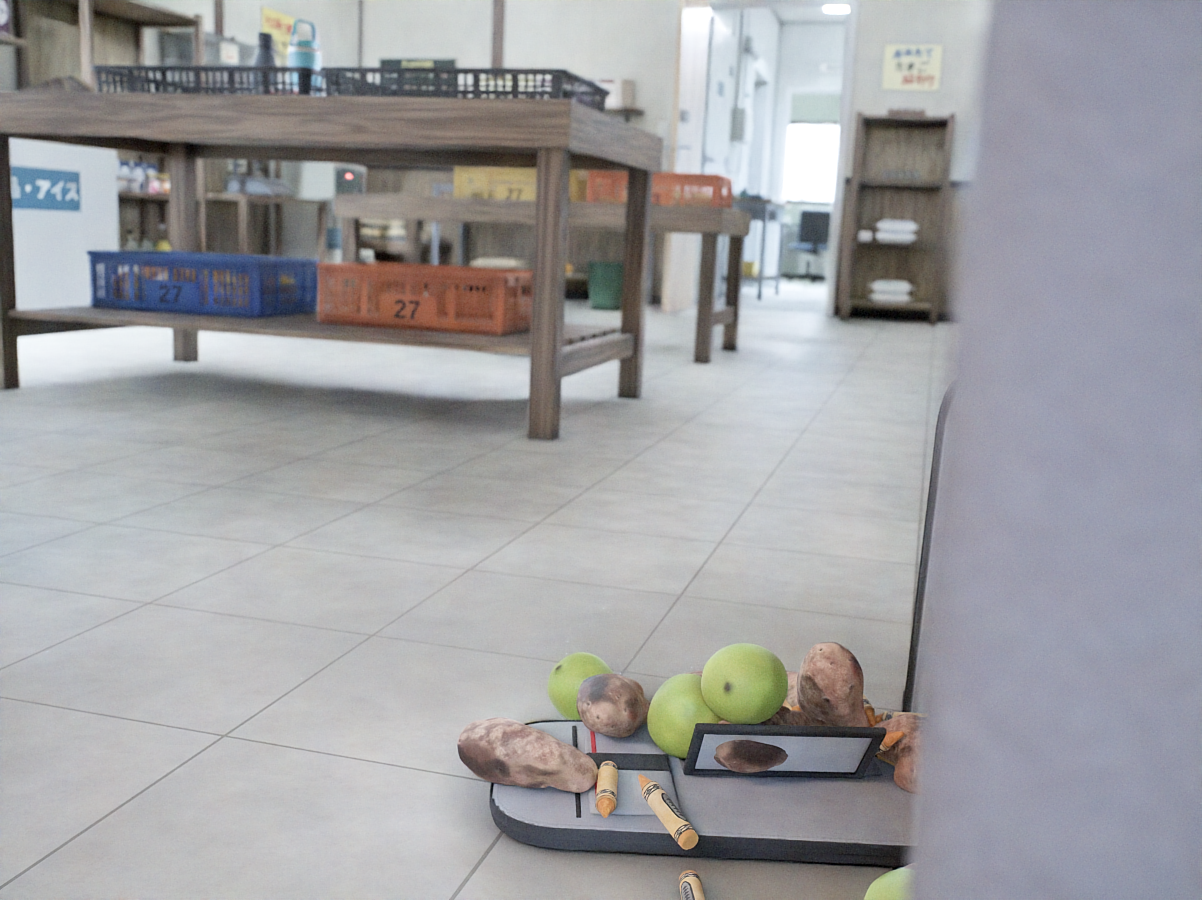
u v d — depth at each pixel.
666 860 0.907
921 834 0.191
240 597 1.491
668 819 0.898
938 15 7.578
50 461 2.247
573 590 1.583
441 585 1.576
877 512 2.133
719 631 1.442
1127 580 0.157
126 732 1.088
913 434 3.052
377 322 3.048
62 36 5.754
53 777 0.995
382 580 1.589
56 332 3.287
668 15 8.033
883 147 7.785
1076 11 0.154
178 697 1.172
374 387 3.475
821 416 3.298
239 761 1.040
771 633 1.443
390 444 2.580
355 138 2.697
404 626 1.408
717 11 9.036
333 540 1.778
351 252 4.877
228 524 1.844
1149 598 0.156
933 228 7.782
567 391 3.580
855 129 7.443
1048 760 0.168
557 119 2.564
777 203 9.912
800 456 2.661
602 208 4.543
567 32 8.237
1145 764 0.159
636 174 3.361
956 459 0.179
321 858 0.887
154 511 1.904
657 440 2.786
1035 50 0.159
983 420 0.170
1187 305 0.149
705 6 7.768
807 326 6.909
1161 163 0.149
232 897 0.831
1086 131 0.155
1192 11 0.145
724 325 5.132
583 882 0.871
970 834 0.178
